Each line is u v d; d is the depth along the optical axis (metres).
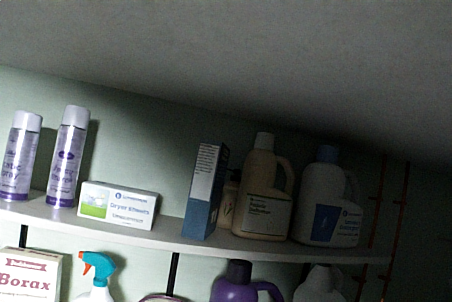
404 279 1.054
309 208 0.696
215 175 0.565
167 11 0.311
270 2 0.263
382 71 0.356
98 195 0.530
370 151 0.979
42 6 0.317
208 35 0.361
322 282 0.693
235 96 0.633
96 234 0.454
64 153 0.539
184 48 0.416
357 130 0.717
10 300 0.481
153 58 0.476
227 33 0.347
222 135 0.827
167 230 0.585
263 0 0.262
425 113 0.468
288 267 0.878
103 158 0.722
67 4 0.309
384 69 0.349
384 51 0.304
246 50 0.389
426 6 0.207
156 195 0.587
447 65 0.289
